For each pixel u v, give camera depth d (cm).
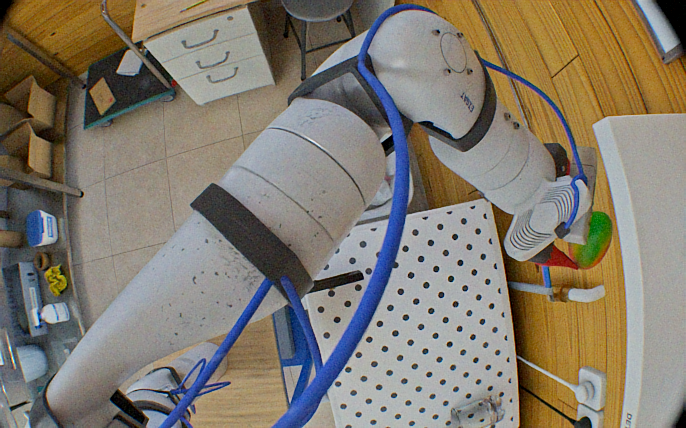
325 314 74.5
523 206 27.2
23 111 143.3
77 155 166.2
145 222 162.5
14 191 146.0
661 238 18.5
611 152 19.8
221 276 14.2
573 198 23.1
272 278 14.1
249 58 132.5
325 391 7.2
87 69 162.6
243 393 77.0
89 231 162.6
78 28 125.2
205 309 14.2
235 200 14.8
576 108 45.6
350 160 16.4
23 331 138.8
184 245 14.5
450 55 16.9
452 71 17.3
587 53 38.0
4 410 67.8
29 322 126.1
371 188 17.8
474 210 75.8
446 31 16.9
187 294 13.8
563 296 54.3
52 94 150.1
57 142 147.4
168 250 14.8
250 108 166.0
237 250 14.4
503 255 88.5
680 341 17.7
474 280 74.6
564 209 23.6
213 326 14.9
